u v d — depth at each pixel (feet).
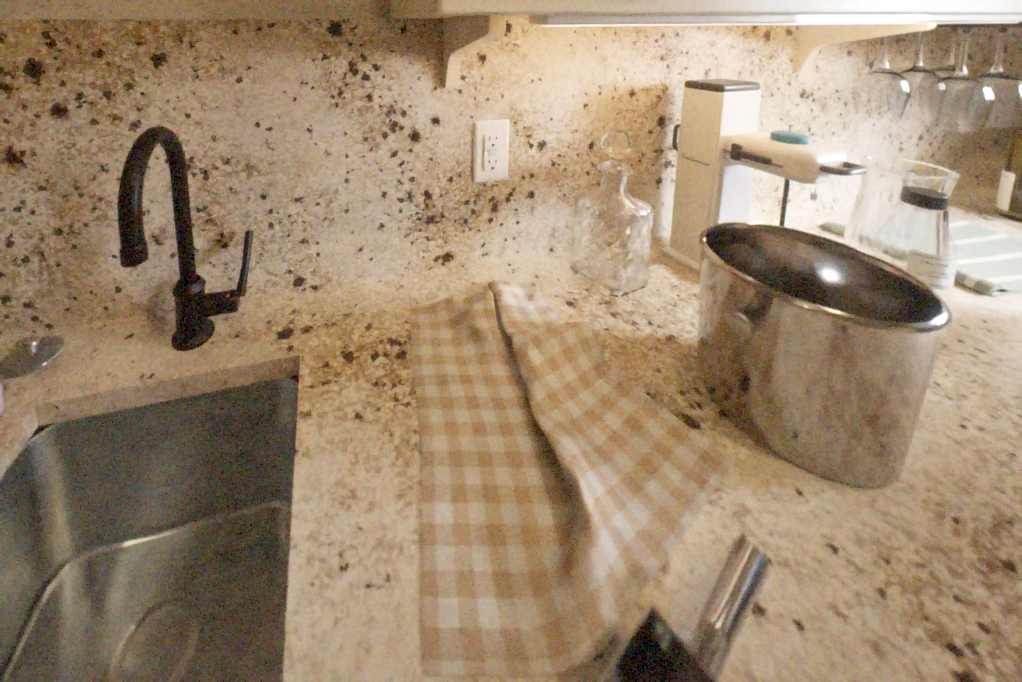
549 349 1.623
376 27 2.048
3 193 1.767
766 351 1.283
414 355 1.708
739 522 1.126
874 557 1.049
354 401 1.503
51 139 1.782
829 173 1.762
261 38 1.928
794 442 1.259
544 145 2.372
